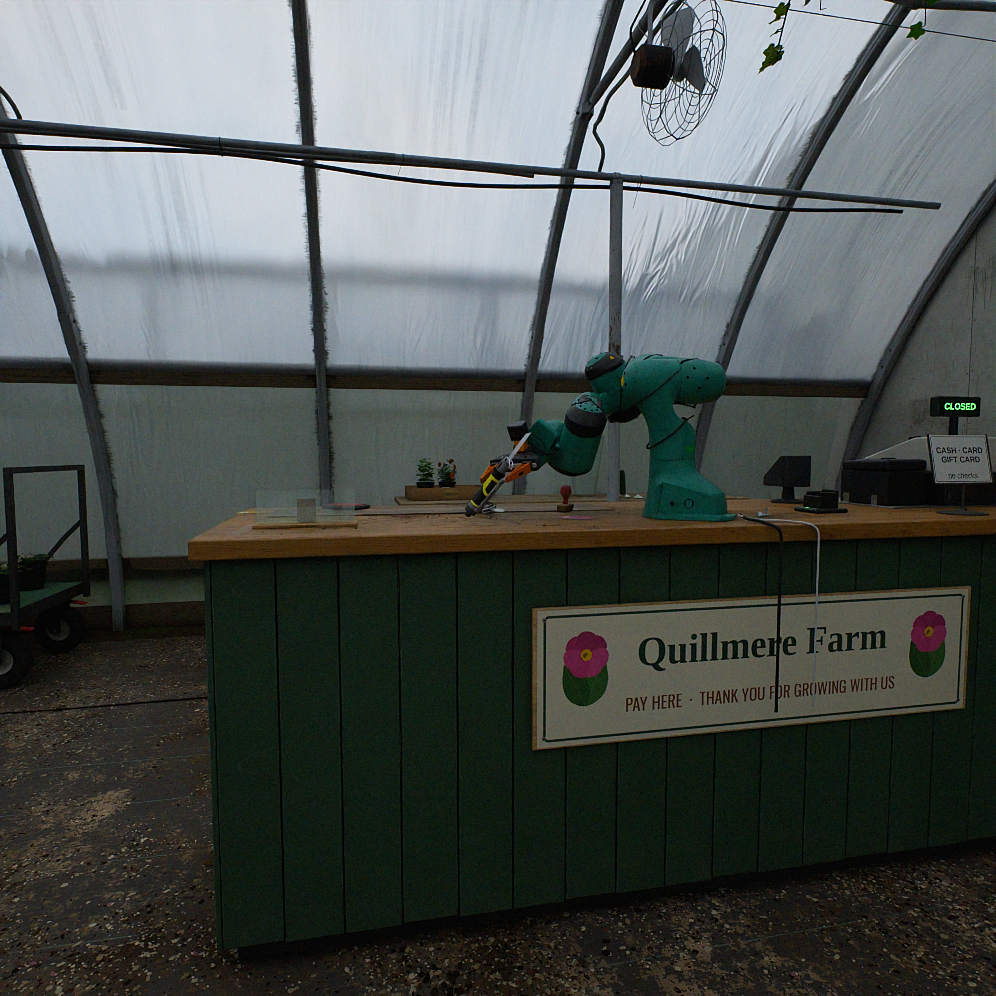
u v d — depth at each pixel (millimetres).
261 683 1317
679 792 1528
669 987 1325
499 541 1356
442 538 1332
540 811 1460
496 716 1424
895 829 1662
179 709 2766
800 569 1553
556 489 4411
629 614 1457
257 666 1313
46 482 3757
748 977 1350
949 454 1729
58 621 3517
